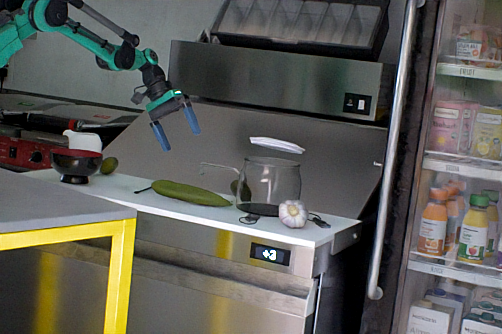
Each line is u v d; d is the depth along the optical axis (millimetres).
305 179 1892
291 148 1666
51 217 1285
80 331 1752
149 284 1665
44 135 2285
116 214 1388
